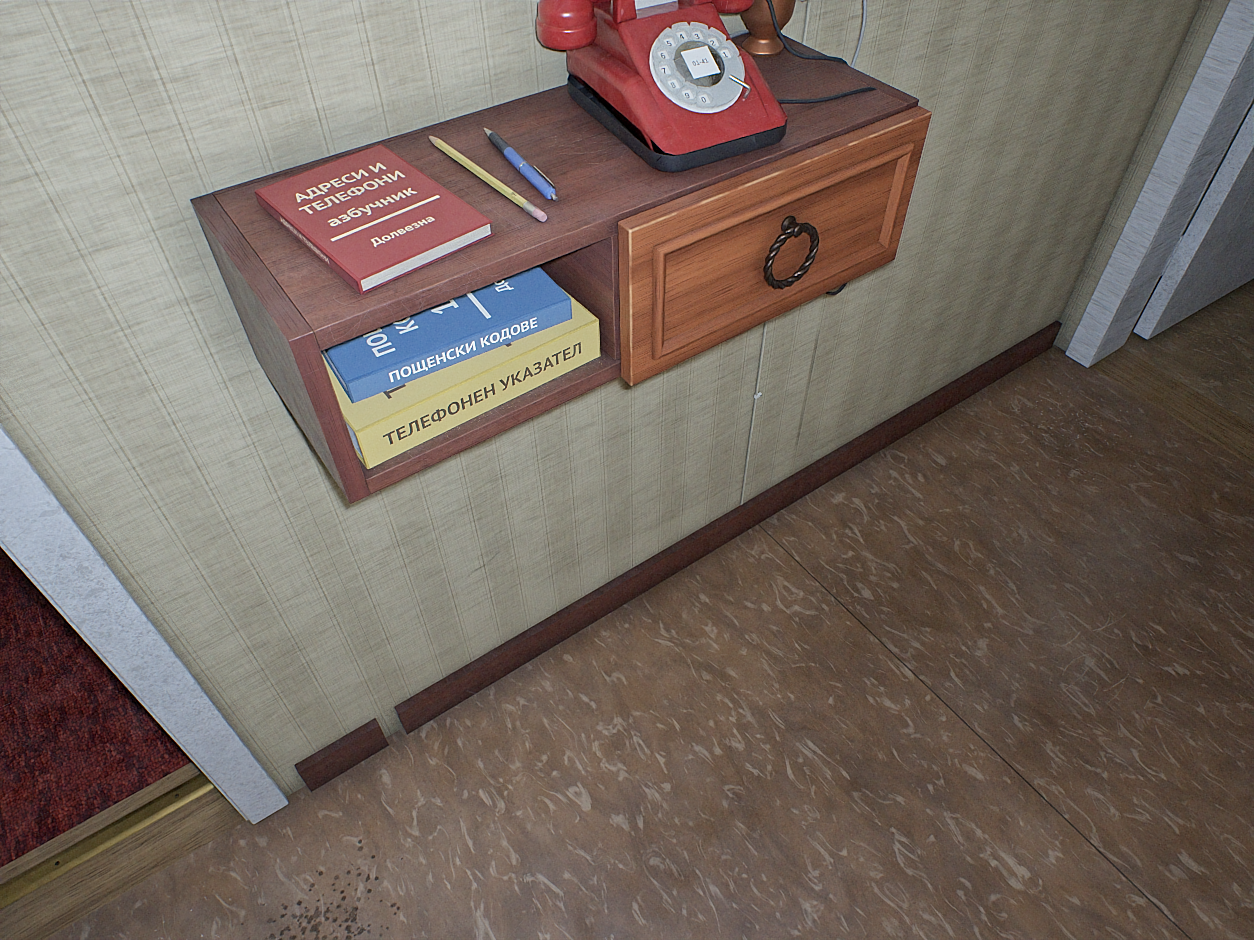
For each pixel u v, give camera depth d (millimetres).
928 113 809
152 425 804
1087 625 1508
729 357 1292
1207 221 1799
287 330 586
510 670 1445
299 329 586
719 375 1306
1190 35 1515
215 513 909
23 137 609
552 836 1268
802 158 751
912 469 1759
